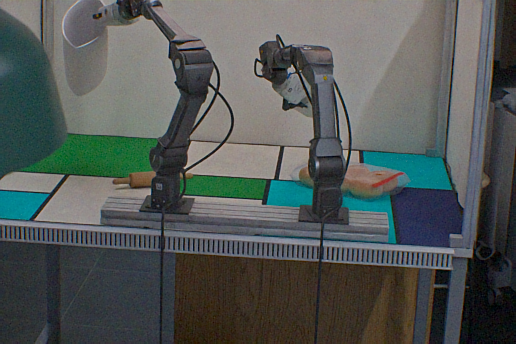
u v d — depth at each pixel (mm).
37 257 5173
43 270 5024
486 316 4722
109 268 5083
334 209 2895
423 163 3636
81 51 3127
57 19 3725
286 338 4228
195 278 4196
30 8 3558
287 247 2890
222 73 3726
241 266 4167
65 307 4645
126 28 3713
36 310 4601
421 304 3832
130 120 3792
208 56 2787
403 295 4141
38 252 5235
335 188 2892
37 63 967
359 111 3733
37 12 3638
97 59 3204
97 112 3796
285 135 3767
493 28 2730
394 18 3638
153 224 2943
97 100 3785
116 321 4535
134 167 3464
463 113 3308
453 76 3600
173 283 4946
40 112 953
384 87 3702
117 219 2948
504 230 4615
